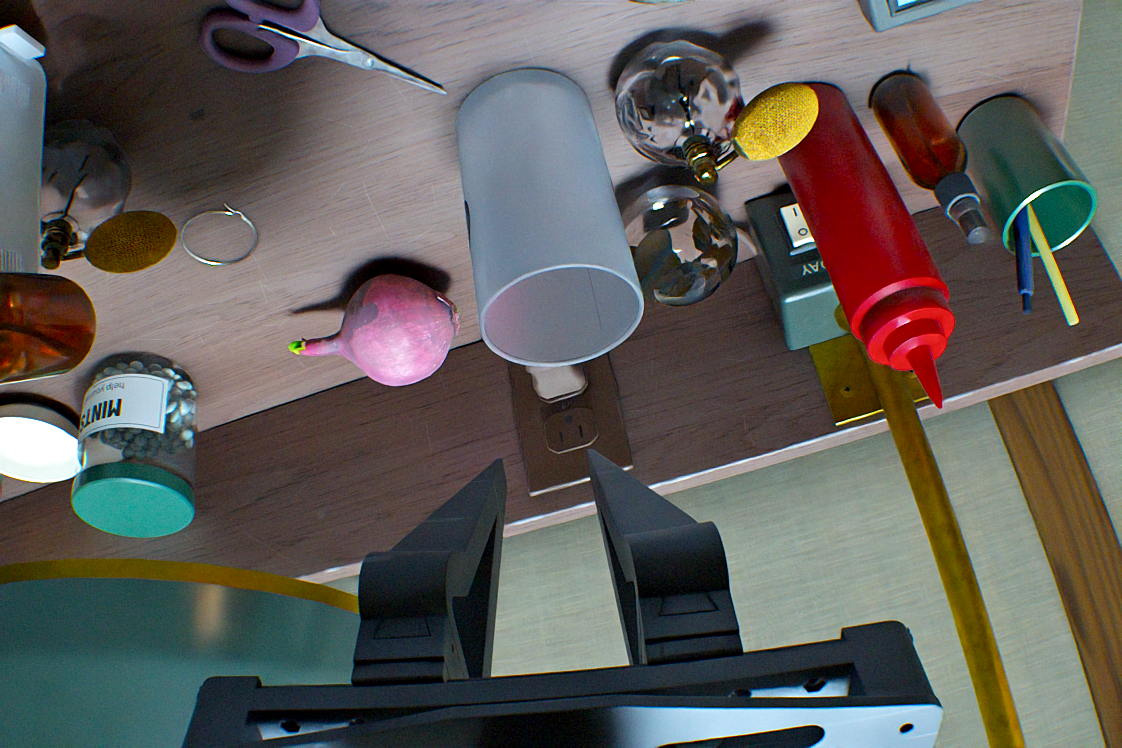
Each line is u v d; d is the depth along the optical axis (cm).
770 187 55.9
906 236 42.0
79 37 37.4
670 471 56.0
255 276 55.4
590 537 59.2
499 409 61.9
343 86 44.2
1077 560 47.9
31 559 69.0
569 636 56.3
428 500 60.1
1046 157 46.9
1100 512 48.8
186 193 48.2
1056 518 49.6
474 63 44.4
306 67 42.6
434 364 56.0
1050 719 44.7
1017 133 48.4
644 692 16.4
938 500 46.0
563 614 57.1
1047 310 53.2
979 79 49.2
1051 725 44.5
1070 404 53.2
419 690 16.8
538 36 43.6
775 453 54.7
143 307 55.7
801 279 52.5
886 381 50.2
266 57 41.5
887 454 55.8
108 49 38.5
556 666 55.6
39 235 38.6
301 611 22.5
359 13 40.4
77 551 67.6
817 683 16.7
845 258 43.1
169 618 20.3
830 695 16.7
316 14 39.2
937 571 51.2
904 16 41.8
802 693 16.6
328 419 65.9
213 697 16.9
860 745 15.4
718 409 57.1
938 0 40.7
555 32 43.5
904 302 40.4
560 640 56.3
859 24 45.0
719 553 18.3
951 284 56.3
